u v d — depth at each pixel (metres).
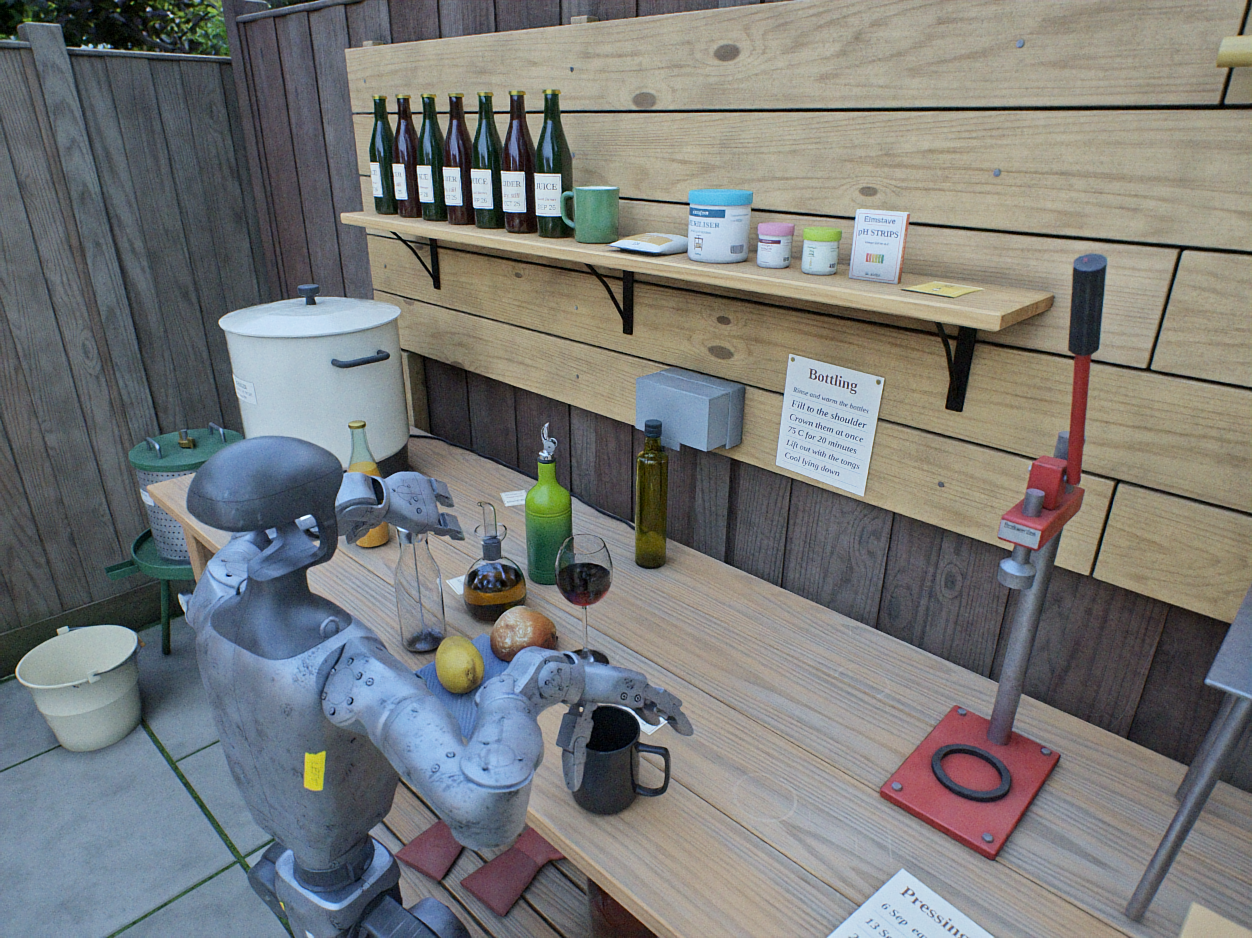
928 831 0.935
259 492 0.744
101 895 1.821
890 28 1.069
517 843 1.674
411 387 2.213
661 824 0.941
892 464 1.252
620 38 1.380
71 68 2.225
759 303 1.348
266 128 2.477
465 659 1.125
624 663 1.222
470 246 1.840
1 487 2.384
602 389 1.667
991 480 1.150
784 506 1.488
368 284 2.307
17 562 2.468
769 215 1.277
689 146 1.345
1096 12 0.910
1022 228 1.027
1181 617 1.080
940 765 1.001
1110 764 1.036
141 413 2.595
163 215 2.487
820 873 0.881
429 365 2.215
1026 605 0.965
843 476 1.317
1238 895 0.859
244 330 1.555
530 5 1.570
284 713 0.792
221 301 2.687
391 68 1.854
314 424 1.617
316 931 0.962
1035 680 1.250
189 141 2.487
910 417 1.208
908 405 1.205
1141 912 0.816
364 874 0.982
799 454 1.365
